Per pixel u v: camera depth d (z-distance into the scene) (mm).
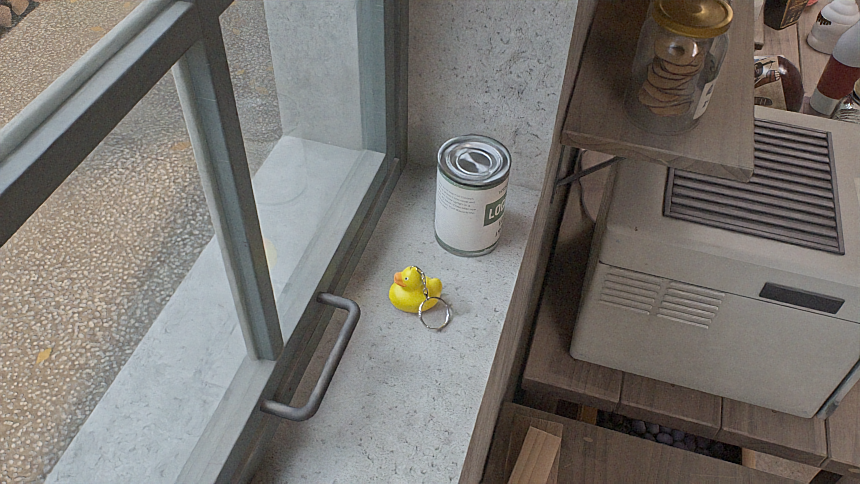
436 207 715
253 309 526
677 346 1134
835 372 1073
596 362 1221
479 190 661
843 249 981
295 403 613
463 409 613
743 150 847
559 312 1316
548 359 1248
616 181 1073
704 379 1171
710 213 1027
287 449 586
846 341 1024
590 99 907
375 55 661
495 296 695
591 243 1397
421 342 658
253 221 471
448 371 638
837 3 1842
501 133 755
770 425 1173
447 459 583
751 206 1033
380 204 747
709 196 1045
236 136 421
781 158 1105
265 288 517
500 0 652
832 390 1106
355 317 614
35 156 274
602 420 1819
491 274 713
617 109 894
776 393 1144
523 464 977
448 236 715
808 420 1180
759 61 1626
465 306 686
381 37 646
